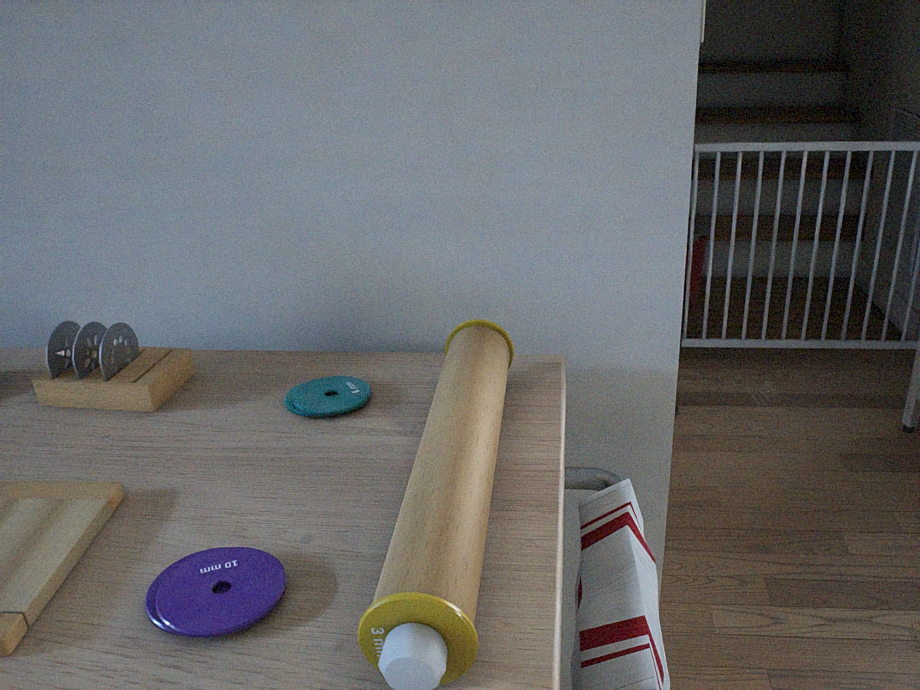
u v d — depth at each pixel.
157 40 0.658
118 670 0.379
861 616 1.536
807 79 3.661
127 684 0.371
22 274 0.766
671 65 0.617
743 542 1.761
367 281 0.724
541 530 0.465
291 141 0.680
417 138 0.666
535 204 0.676
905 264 2.677
